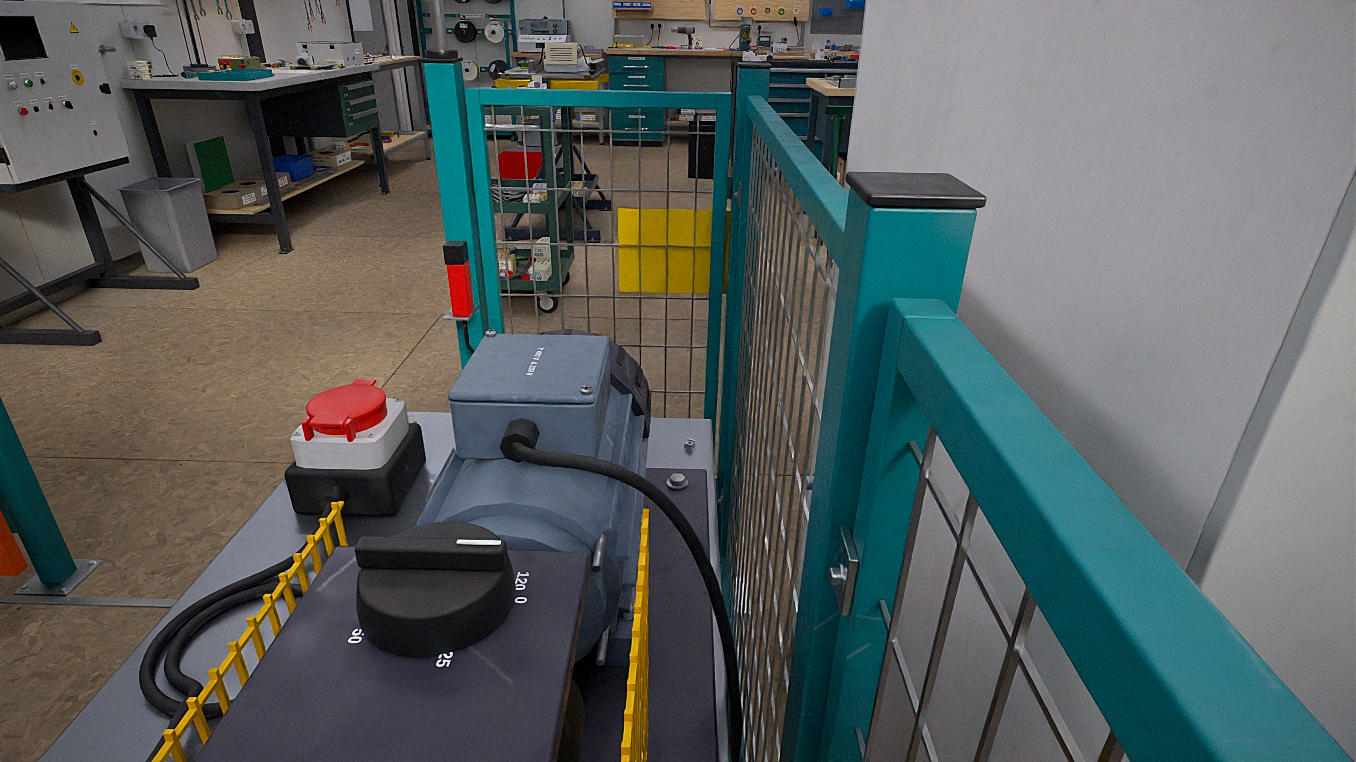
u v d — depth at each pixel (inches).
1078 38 18.52
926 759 28.31
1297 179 11.82
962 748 24.84
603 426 20.37
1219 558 13.50
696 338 121.23
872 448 14.49
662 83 282.20
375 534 26.88
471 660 11.20
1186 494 14.21
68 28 113.87
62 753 18.88
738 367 53.32
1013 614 21.32
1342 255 10.99
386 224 182.53
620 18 297.90
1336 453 12.45
